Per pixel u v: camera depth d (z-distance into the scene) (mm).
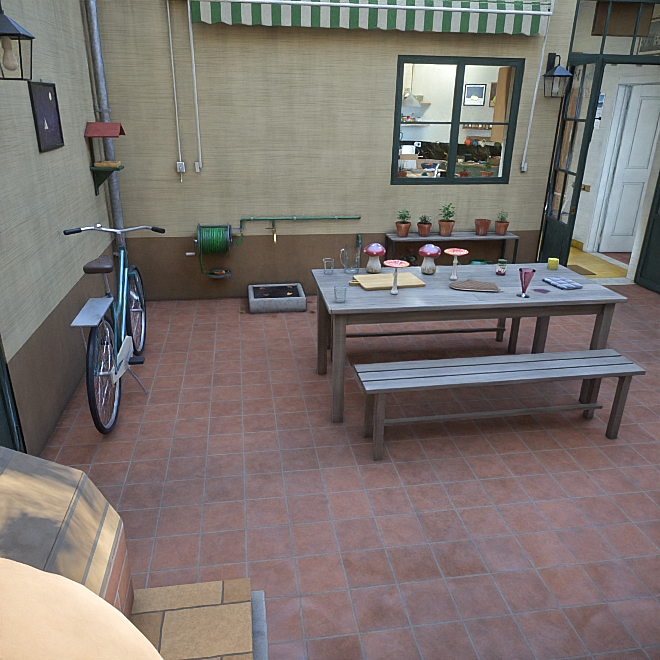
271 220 5274
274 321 4934
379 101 5019
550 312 3351
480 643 2019
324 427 3341
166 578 2271
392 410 3538
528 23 4821
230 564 2344
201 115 4841
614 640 2039
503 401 3668
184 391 3727
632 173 7054
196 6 4402
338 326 3152
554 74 4925
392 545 2459
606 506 2721
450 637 2040
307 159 5114
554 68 4997
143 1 4463
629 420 3470
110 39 4527
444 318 3258
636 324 5002
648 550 2455
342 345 3200
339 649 1988
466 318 3280
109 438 3198
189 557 2377
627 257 7221
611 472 2974
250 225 5262
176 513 2628
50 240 3366
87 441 3167
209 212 5160
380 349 4410
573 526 2588
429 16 4683
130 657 722
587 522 2614
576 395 3759
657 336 4748
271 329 4761
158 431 3274
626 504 2737
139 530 2521
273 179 5136
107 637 720
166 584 2243
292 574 2300
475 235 5447
